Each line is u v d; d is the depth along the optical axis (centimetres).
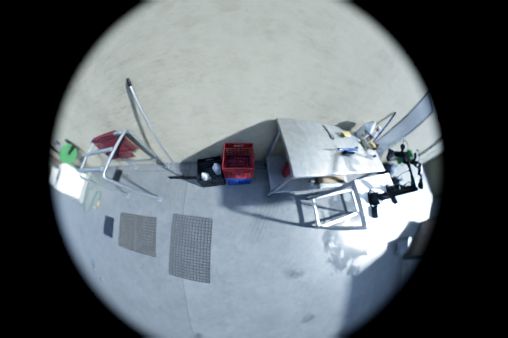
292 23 27.9
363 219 59.9
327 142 84.9
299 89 68.6
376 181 74.8
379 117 76.3
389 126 83.8
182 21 23.2
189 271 96.4
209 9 20.6
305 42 36.9
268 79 63.0
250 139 125.7
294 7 18.8
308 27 28.0
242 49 44.2
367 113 76.7
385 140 114.7
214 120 95.9
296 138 82.7
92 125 55.9
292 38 36.2
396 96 43.1
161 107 72.6
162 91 60.2
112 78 33.1
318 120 97.1
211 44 39.5
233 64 52.7
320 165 72.8
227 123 100.9
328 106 79.8
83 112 36.4
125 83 42.4
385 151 148.4
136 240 101.0
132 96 54.2
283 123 89.8
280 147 143.2
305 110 87.1
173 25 23.6
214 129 106.8
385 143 122.9
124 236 98.4
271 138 125.4
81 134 54.7
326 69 50.1
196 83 61.3
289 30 32.1
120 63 28.0
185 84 60.2
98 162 126.1
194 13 20.9
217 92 70.5
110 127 71.0
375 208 58.2
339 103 74.5
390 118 71.3
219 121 97.7
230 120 97.7
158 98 64.4
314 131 89.5
